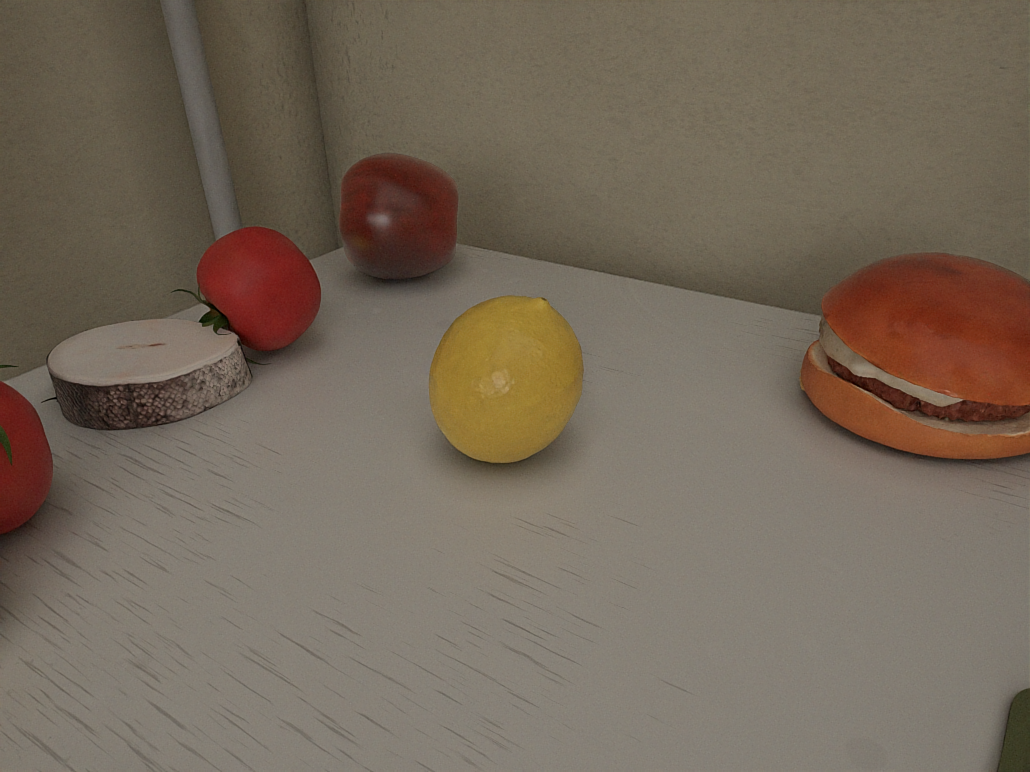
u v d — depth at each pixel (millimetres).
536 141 647
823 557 285
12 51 543
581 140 624
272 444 361
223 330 413
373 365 427
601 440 356
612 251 649
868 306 343
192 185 677
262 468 345
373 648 254
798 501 313
